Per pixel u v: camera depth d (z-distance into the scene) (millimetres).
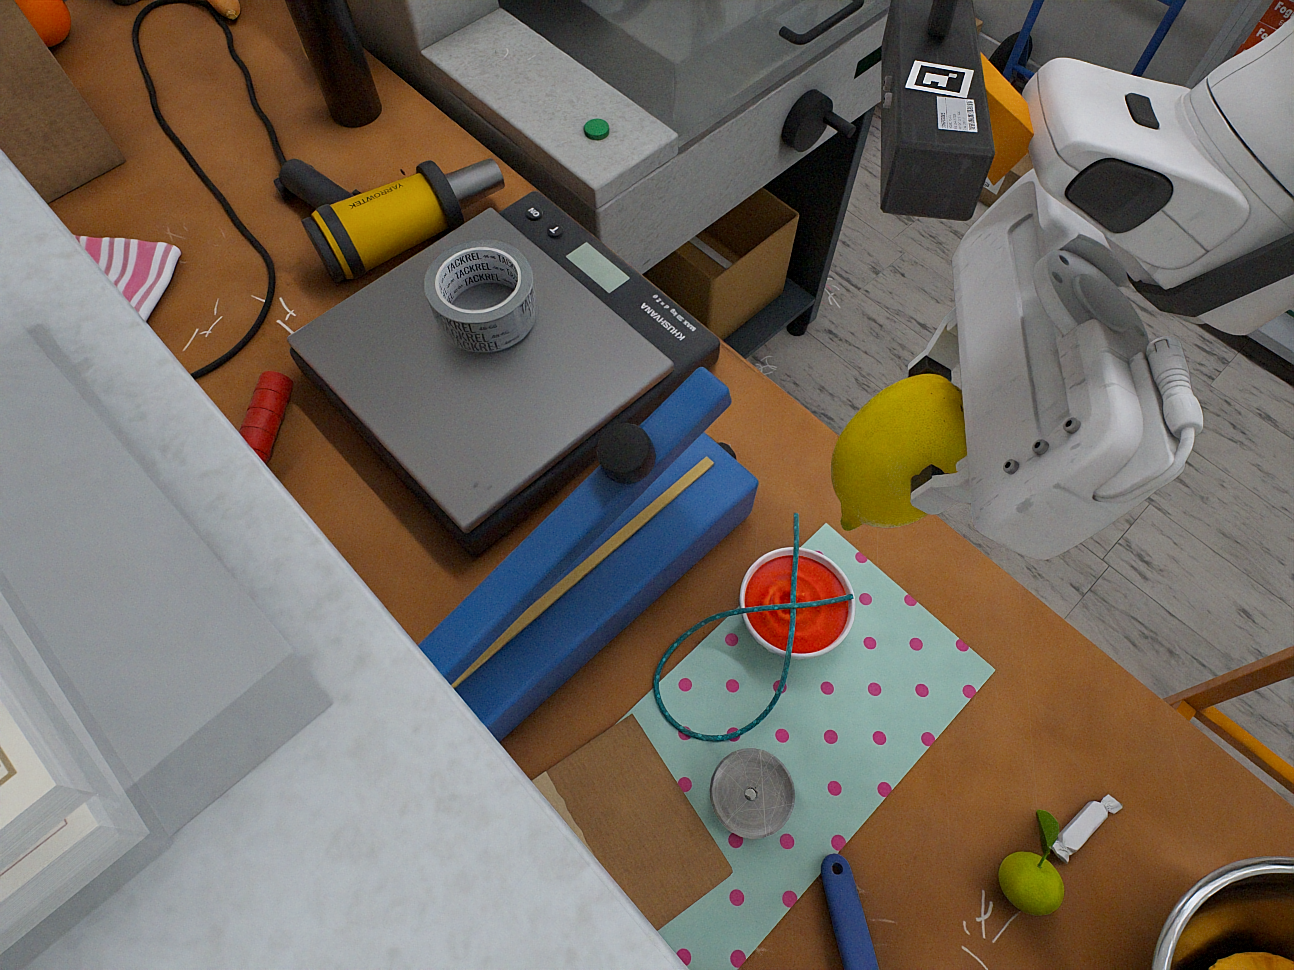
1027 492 322
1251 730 1580
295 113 1051
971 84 275
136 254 915
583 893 175
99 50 1107
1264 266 276
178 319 897
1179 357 304
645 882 640
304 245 948
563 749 690
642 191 1004
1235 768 686
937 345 449
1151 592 1709
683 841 653
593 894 175
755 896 638
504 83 1020
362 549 773
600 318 823
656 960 170
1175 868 650
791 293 1894
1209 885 554
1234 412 1915
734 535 782
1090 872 649
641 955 170
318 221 859
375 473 811
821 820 664
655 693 706
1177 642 1660
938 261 2125
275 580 208
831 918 624
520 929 172
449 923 173
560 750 690
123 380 235
